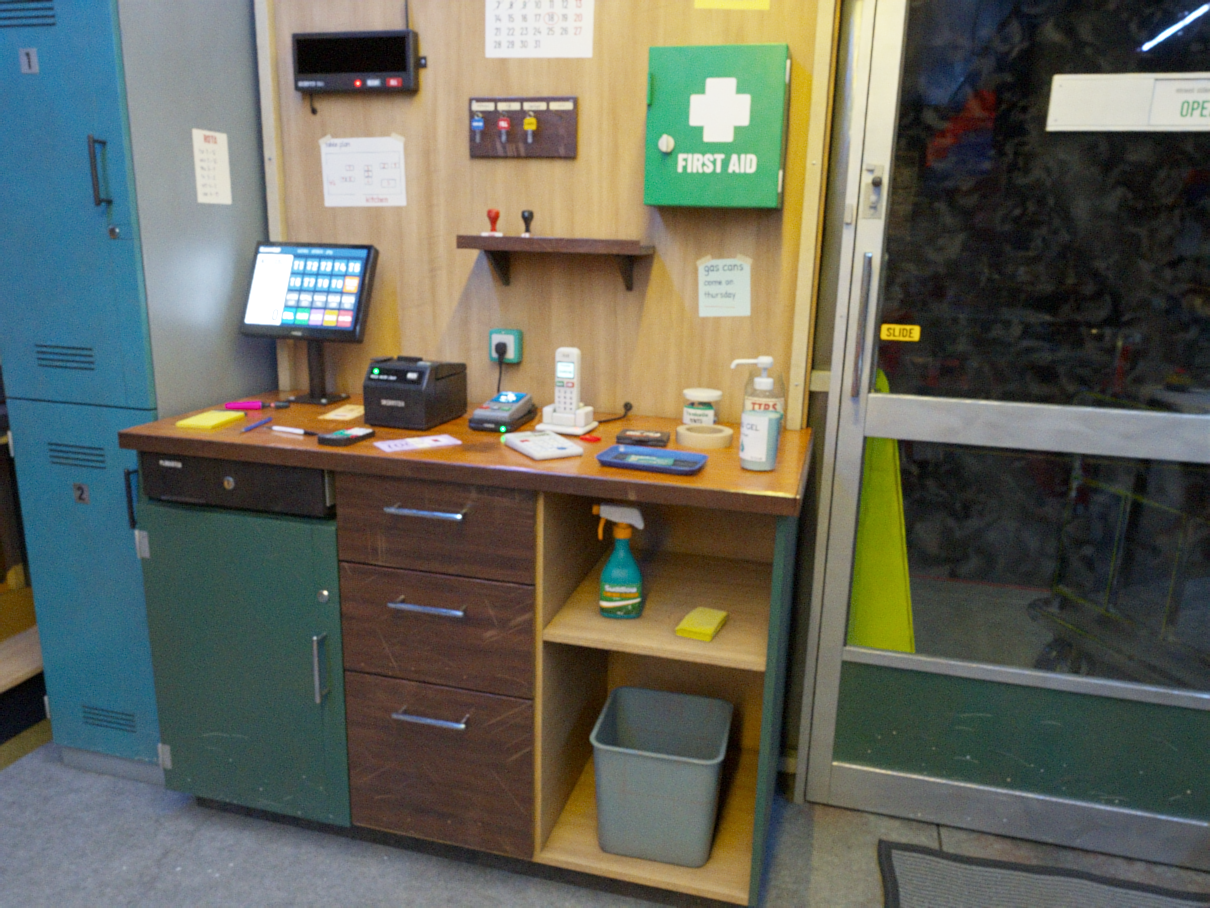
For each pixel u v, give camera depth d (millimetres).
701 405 1935
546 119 1950
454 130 2020
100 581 2020
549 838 1848
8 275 1892
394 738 1799
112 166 1768
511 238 1883
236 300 2107
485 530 1640
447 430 1860
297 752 1872
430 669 1740
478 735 1746
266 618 1813
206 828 2001
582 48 1908
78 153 1781
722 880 1741
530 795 1747
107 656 2066
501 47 1951
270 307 2062
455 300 2112
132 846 1937
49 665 2120
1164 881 1915
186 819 2029
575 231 2002
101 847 1931
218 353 2063
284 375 2242
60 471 1977
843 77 1864
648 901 1818
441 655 1726
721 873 1760
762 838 1662
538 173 1993
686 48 1745
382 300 2160
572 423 1859
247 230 2124
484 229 2054
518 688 1699
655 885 1745
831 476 1941
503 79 1966
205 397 2034
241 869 1877
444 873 1881
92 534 1995
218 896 1800
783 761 2195
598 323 2037
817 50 1766
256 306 2071
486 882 1858
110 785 2143
